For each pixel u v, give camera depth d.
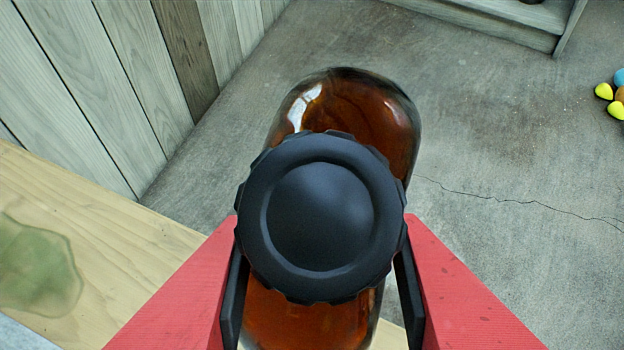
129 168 1.323
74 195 0.414
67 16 0.958
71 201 0.411
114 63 1.124
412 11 1.789
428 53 1.686
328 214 0.091
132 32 1.139
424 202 1.406
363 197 0.093
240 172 1.464
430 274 0.100
